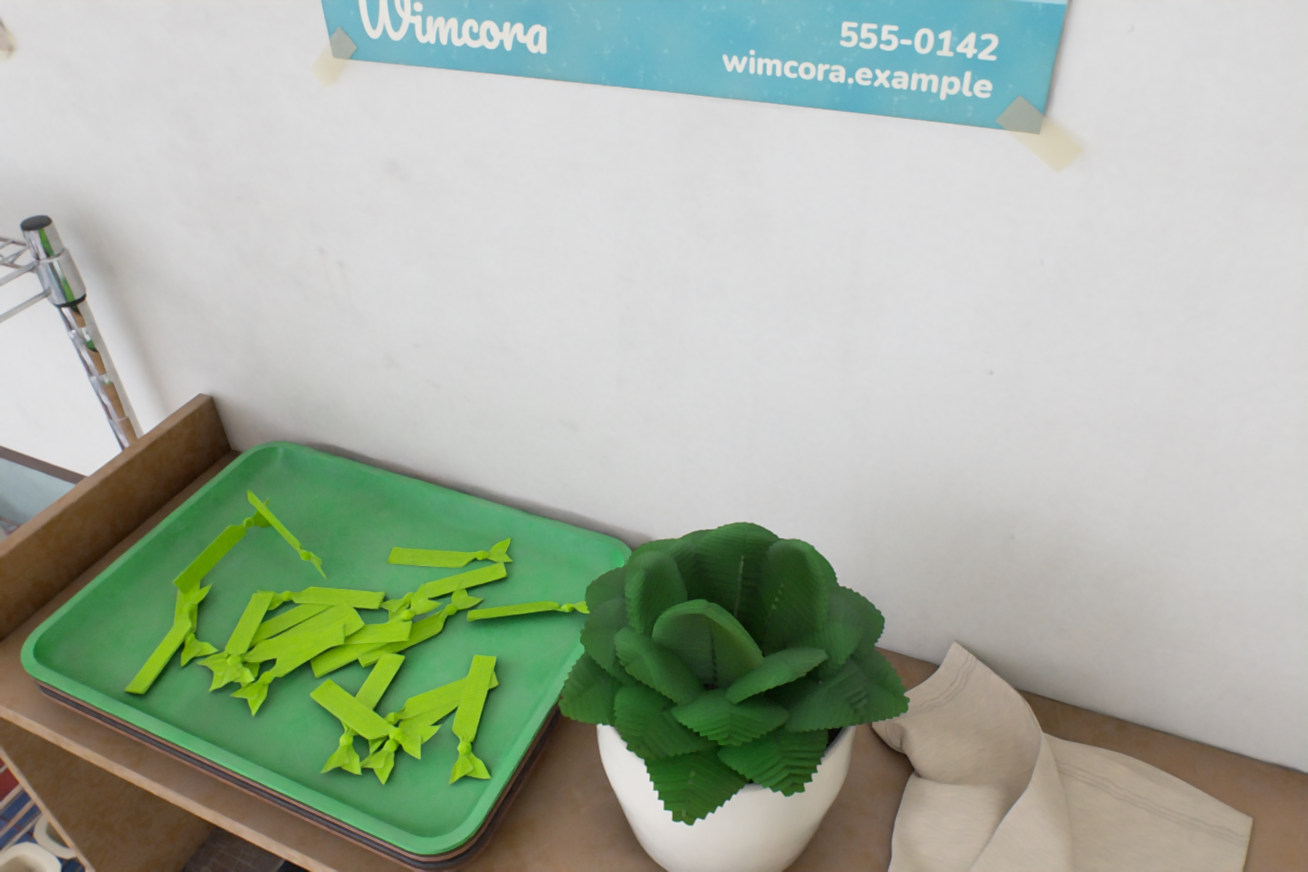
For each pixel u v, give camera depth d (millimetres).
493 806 566
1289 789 598
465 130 590
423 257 667
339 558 749
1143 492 542
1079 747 614
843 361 575
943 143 476
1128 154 444
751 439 640
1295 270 442
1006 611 635
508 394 712
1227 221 443
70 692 631
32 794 791
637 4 497
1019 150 463
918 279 524
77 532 768
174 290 807
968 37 441
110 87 697
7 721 746
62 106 731
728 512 689
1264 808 589
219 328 812
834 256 537
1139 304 482
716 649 479
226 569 742
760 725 453
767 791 476
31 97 740
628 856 579
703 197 550
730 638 455
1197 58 410
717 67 499
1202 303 469
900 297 535
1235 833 574
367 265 694
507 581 724
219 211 726
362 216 668
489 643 678
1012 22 429
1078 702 656
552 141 569
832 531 658
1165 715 631
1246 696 594
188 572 714
